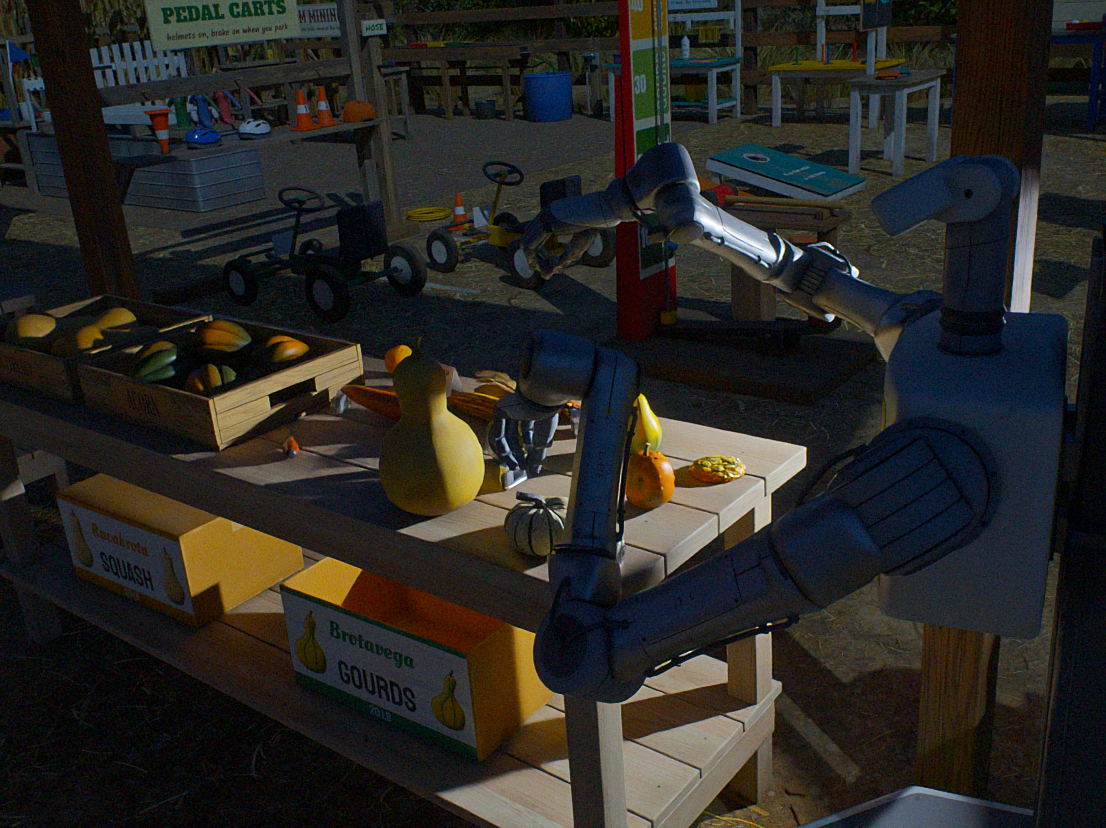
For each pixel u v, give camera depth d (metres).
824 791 2.079
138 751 2.330
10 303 3.207
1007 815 1.633
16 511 2.640
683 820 1.812
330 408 2.172
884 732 2.226
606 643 1.167
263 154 11.434
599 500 1.269
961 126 1.546
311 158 10.907
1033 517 1.064
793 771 2.136
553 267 1.672
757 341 4.430
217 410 1.980
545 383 1.296
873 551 0.991
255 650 2.260
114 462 2.202
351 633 1.975
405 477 1.632
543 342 1.290
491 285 5.803
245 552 2.423
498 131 11.970
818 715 2.290
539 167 9.425
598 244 5.942
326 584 2.158
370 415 2.121
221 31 6.189
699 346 4.421
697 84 11.653
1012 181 1.116
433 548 1.609
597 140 10.763
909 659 2.452
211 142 6.078
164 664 2.635
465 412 2.077
